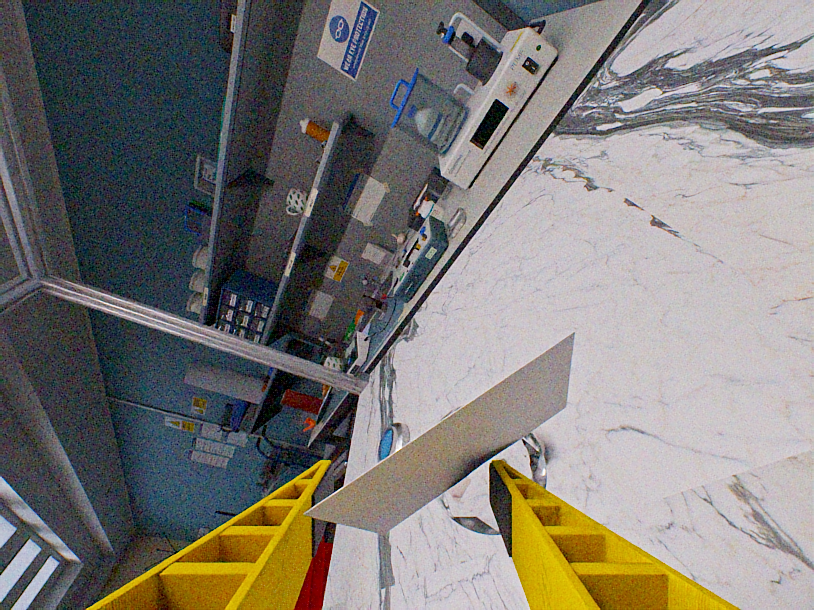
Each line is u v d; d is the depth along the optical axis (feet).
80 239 5.341
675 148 1.024
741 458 0.608
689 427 0.700
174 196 4.770
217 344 2.938
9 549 9.846
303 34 3.377
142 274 5.799
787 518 0.531
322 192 4.343
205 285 4.732
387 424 2.335
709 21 1.105
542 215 1.573
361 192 4.503
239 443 10.405
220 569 0.196
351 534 2.130
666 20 1.313
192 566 0.198
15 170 1.991
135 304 2.729
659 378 0.795
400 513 0.368
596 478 0.836
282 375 7.747
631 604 0.191
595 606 0.167
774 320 0.644
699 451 0.668
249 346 3.034
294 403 5.264
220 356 7.346
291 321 6.315
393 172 4.304
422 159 4.179
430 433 0.276
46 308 5.526
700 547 0.610
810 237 0.645
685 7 1.242
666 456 0.717
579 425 0.941
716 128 0.923
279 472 9.613
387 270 5.029
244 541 0.230
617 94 1.414
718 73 0.990
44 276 2.496
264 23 3.082
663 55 1.246
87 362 7.340
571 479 0.897
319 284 5.656
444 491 0.394
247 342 3.020
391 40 3.384
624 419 0.832
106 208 4.942
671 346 0.799
